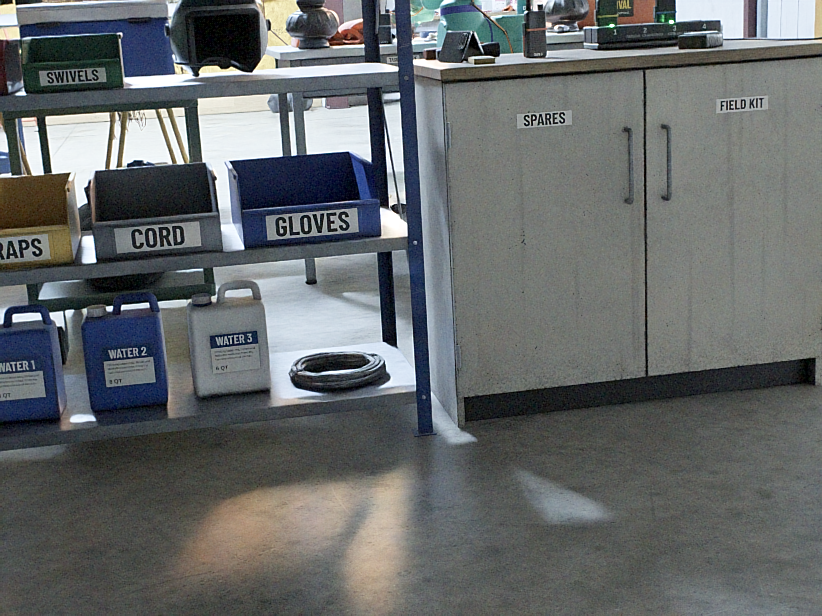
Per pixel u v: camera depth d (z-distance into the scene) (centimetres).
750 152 316.1
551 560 242.3
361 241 301.8
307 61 475.1
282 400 311.4
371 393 313.0
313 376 318.4
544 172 306.5
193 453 312.1
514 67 297.0
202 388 314.9
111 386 307.8
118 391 309.0
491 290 310.8
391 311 358.8
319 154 337.4
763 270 324.3
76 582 244.4
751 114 313.8
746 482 275.1
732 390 337.3
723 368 335.2
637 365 323.4
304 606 229.3
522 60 309.4
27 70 280.2
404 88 295.0
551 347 317.5
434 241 325.6
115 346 306.3
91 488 292.8
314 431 323.3
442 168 306.9
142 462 307.9
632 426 314.1
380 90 340.2
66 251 291.3
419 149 333.3
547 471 287.5
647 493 271.9
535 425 318.6
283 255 298.7
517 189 306.1
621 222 313.5
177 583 241.4
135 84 296.3
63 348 393.7
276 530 263.3
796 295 327.8
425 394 313.6
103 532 267.4
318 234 301.7
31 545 262.9
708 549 243.4
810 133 318.1
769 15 1121.6
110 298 387.2
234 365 314.8
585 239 312.6
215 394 316.3
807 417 313.8
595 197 310.6
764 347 329.5
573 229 311.4
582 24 524.7
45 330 300.1
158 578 244.0
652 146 310.5
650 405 329.1
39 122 459.5
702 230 318.4
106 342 305.7
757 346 329.0
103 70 283.4
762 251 323.0
